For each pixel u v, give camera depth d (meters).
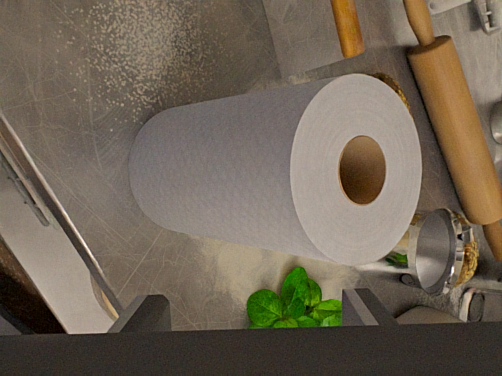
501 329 0.085
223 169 0.373
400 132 0.374
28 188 0.979
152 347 0.083
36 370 0.077
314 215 0.329
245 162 0.352
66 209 0.469
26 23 0.445
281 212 0.332
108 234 0.493
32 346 0.085
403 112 0.375
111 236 0.494
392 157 0.370
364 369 0.074
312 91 0.334
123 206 0.500
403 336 0.084
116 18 0.490
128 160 0.502
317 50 0.628
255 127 0.354
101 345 0.084
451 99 0.713
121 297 0.502
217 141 0.384
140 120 0.508
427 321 0.708
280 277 0.614
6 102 0.438
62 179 0.466
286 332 0.086
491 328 0.085
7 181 1.093
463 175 0.762
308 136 0.324
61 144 0.465
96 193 0.485
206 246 0.555
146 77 0.510
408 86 0.739
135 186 0.494
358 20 0.646
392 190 0.371
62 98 0.464
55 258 1.155
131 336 0.087
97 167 0.484
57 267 1.158
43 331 1.340
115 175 0.495
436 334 0.084
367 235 0.358
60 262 1.162
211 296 0.561
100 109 0.484
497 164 0.879
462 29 0.809
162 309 0.142
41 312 1.336
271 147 0.332
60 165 0.465
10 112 0.440
